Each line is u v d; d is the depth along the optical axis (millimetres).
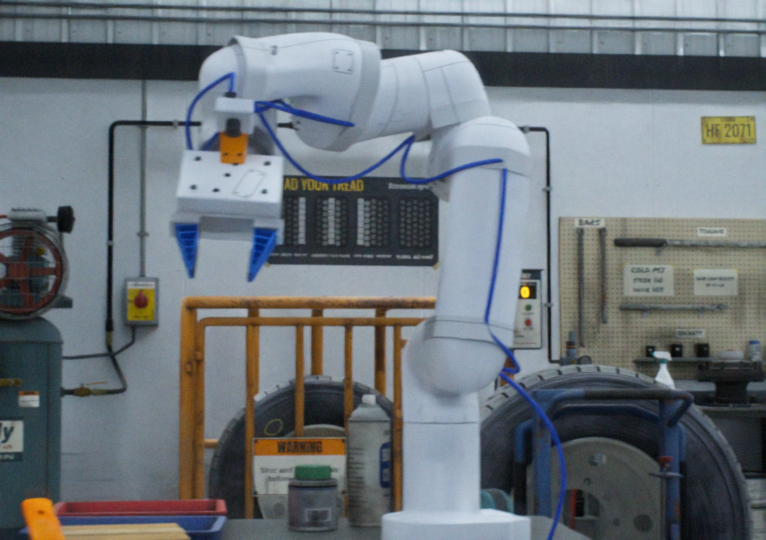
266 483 6198
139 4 7032
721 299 7247
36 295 6276
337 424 6485
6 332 6145
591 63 7264
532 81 7227
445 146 1407
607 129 7272
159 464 6941
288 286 7059
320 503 2056
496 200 1339
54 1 7035
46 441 6254
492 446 4335
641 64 7289
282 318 6261
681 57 7313
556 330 7179
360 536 2002
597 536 6475
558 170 7233
